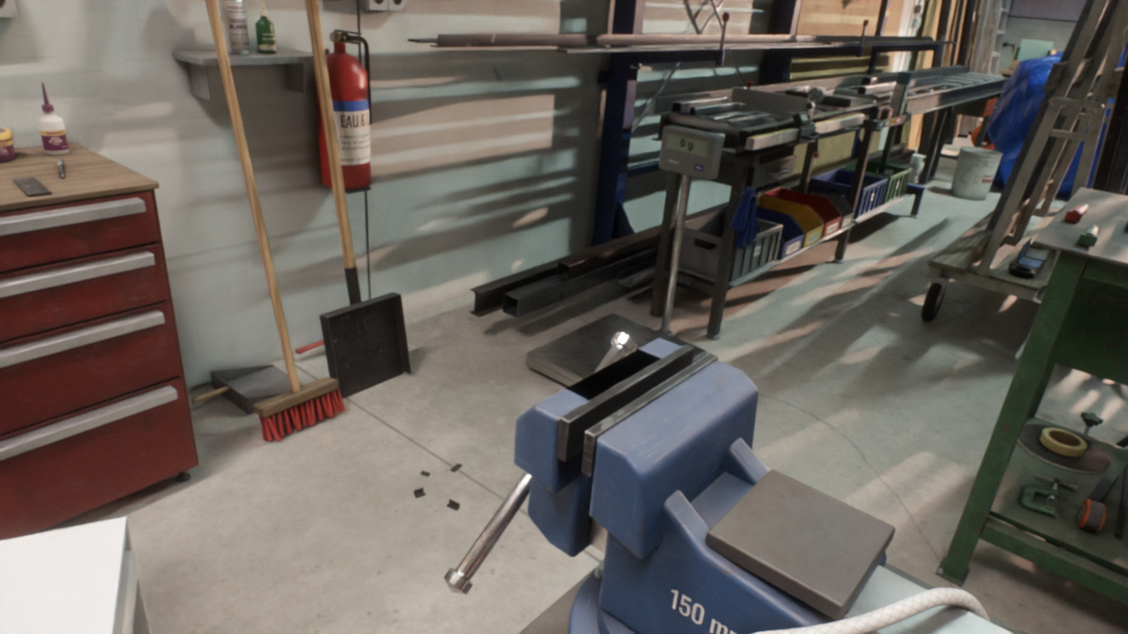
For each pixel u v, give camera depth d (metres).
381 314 2.438
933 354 3.030
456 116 2.851
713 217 3.252
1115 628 1.720
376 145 2.606
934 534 1.982
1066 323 1.683
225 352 2.407
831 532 0.444
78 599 1.123
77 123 1.876
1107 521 1.766
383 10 2.397
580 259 2.998
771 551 0.424
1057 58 5.647
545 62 3.139
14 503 1.596
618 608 0.497
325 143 2.330
